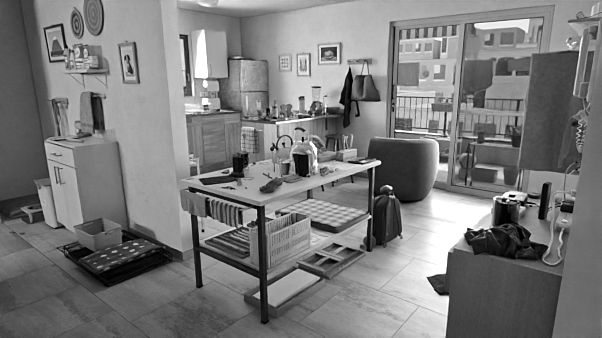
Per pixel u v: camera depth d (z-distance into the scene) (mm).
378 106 5120
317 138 2988
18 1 4087
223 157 5850
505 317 1256
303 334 2096
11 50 4099
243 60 5801
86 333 2107
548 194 1559
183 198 2280
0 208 4021
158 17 2564
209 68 5704
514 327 1244
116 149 3271
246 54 6500
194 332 2114
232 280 2663
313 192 4752
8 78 4113
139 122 2982
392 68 4979
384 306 2354
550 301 1162
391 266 2860
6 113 4143
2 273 2765
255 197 2028
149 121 2884
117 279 2627
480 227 1429
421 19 4583
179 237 2922
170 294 2490
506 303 1245
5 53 4063
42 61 4021
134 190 3247
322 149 3054
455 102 4522
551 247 1324
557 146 2859
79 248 3175
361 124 5336
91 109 3279
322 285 2579
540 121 2878
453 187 4725
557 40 3762
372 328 2145
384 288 2557
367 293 2498
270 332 2113
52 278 2694
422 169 4131
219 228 3600
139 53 2796
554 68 2764
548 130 2861
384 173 4225
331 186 5019
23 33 4160
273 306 2269
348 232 3500
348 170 2633
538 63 2823
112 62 3076
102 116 3370
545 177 3323
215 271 2789
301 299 2408
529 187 3416
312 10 5498
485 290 1281
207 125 5543
